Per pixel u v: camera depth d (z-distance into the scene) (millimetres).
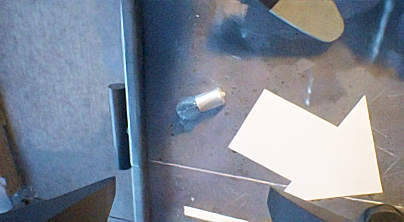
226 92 253
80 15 1248
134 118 268
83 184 1673
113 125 328
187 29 240
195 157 289
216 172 291
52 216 78
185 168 298
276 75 236
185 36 243
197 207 315
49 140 1602
